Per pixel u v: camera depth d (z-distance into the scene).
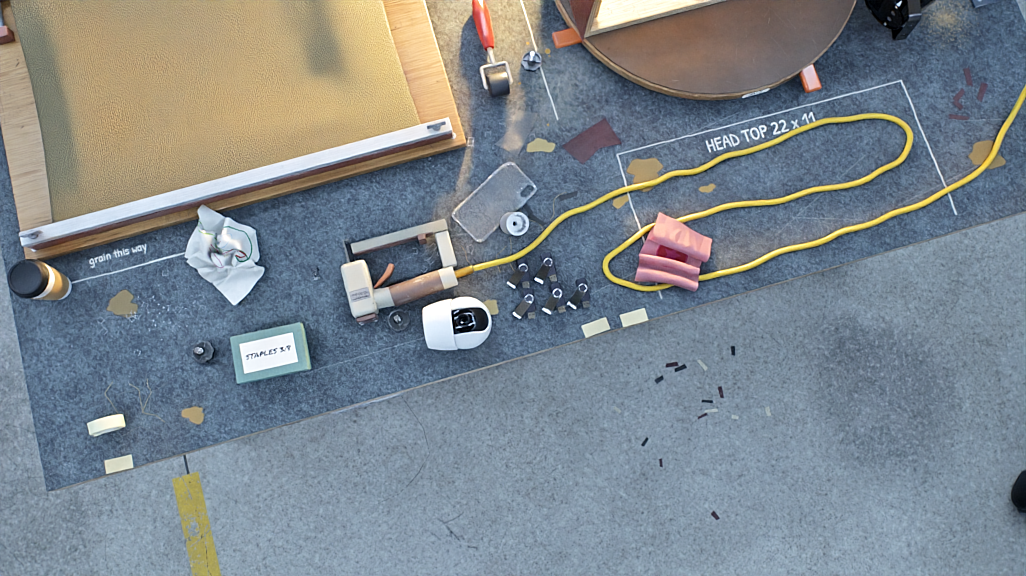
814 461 2.164
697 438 2.170
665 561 2.114
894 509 2.145
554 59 1.435
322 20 1.396
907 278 2.255
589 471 2.151
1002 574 2.120
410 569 2.101
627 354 2.207
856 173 1.406
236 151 1.347
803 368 2.207
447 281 1.327
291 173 1.330
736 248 1.380
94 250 1.363
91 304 1.347
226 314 1.348
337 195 1.386
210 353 1.333
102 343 1.336
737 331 2.222
